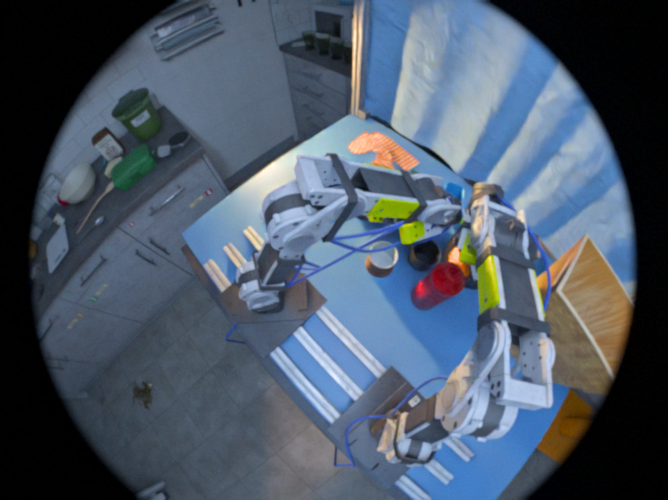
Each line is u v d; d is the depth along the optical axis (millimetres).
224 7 858
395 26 583
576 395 1193
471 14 398
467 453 487
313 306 642
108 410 1271
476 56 492
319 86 1361
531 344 222
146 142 954
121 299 1116
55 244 746
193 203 1116
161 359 1436
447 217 439
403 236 450
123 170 789
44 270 719
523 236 296
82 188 773
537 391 171
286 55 1328
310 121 1665
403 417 378
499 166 697
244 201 821
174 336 1497
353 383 573
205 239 771
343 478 1159
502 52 421
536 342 213
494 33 399
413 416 341
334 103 1388
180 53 921
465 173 815
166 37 752
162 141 941
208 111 1329
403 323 653
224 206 818
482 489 459
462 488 469
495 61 457
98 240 778
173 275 1345
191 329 1515
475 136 673
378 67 759
